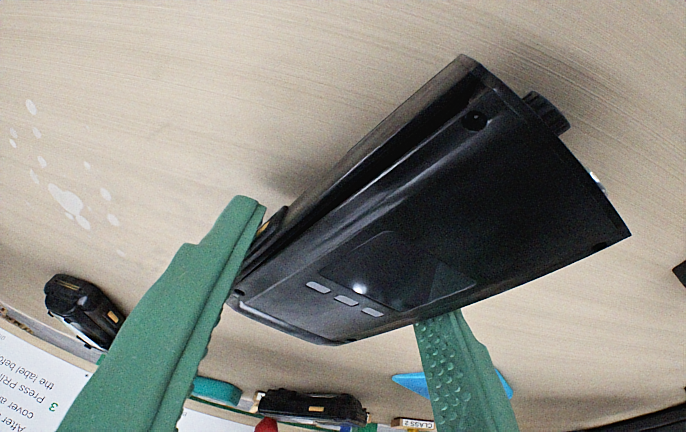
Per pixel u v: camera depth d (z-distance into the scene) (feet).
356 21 0.226
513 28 0.206
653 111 0.221
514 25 0.204
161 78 0.284
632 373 0.676
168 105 0.307
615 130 0.245
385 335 0.606
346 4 0.216
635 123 0.234
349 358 0.732
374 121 0.291
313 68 0.262
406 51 0.238
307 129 0.308
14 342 1.221
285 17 0.230
